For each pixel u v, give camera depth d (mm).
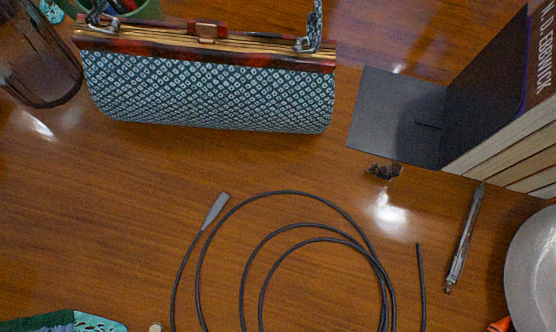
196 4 1431
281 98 357
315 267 392
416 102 467
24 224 385
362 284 391
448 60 1434
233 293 378
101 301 367
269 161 428
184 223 397
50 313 355
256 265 389
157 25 323
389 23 1472
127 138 424
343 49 1415
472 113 389
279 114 376
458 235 416
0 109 423
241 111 372
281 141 437
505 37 368
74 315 357
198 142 429
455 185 435
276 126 398
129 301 369
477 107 383
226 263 387
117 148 419
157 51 319
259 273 386
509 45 356
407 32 1464
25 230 383
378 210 418
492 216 426
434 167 440
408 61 1419
